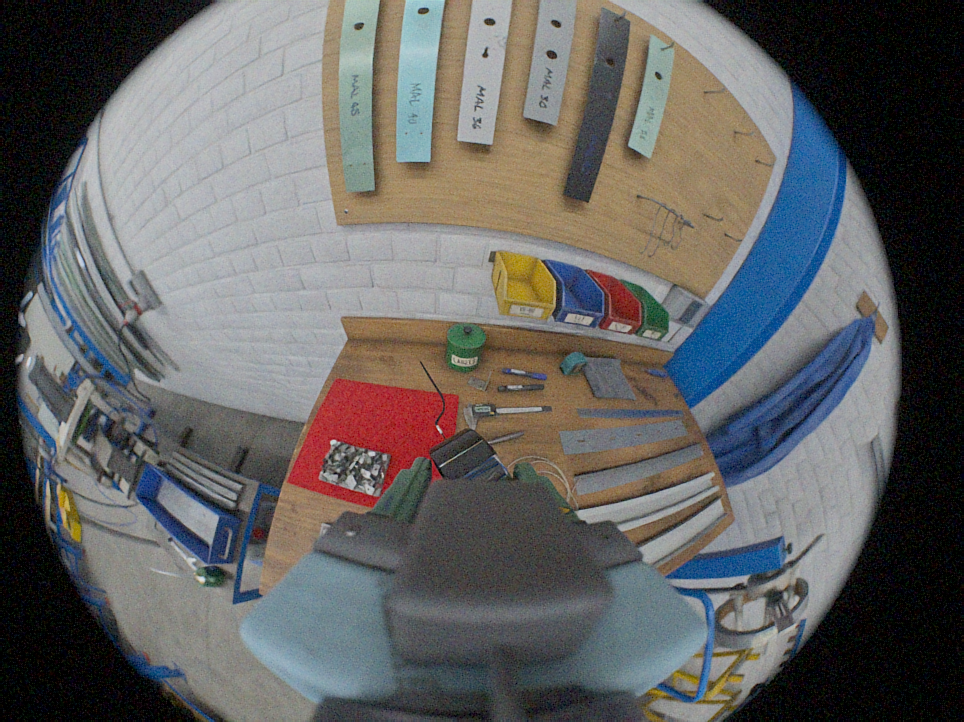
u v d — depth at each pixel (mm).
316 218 343
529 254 424
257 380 853
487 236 400
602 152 211
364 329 568
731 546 309
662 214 281
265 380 844
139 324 436
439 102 187
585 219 334
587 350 622
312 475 327
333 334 617
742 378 494
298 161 239
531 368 583
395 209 338
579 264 430
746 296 300
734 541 307
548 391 530
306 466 335
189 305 447
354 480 320
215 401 1138
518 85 156
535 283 428
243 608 376
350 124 189
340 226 365
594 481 369
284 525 255
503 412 472
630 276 433
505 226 365
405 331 576
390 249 418
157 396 1014
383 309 550
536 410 483
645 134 158
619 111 151
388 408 450
